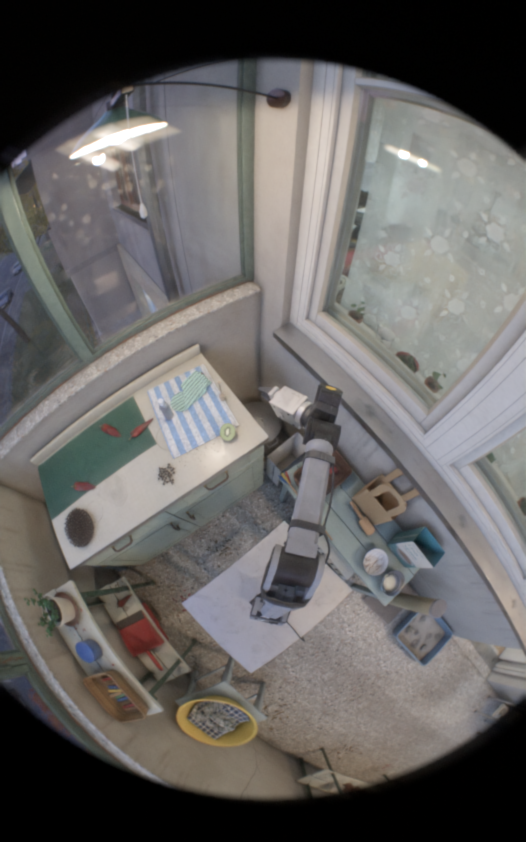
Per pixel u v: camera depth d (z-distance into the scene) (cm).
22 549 65.3
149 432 90.9
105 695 41.9
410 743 60.5
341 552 106.3
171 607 127.3
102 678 46.8
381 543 107.7
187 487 82.9
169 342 95.1
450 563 87.8
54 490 78.3
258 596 55.2
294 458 173.1
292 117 31.1
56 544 93.1
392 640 117.6
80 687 37.9
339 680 106.1
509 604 54.6
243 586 67.5
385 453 95.7
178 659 85.4
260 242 82.3
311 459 48.4
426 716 76.3
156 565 138.7
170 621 122.9
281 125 35.4
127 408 95.2
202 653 114.6
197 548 145.6
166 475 84.3
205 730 56.1
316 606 65.0
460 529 71.5
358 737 76.2
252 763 48.7
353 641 119.6
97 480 81.7
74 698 30.4
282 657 115.6
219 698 68.2
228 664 99.7
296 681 107.0
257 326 121.7
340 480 120.0
